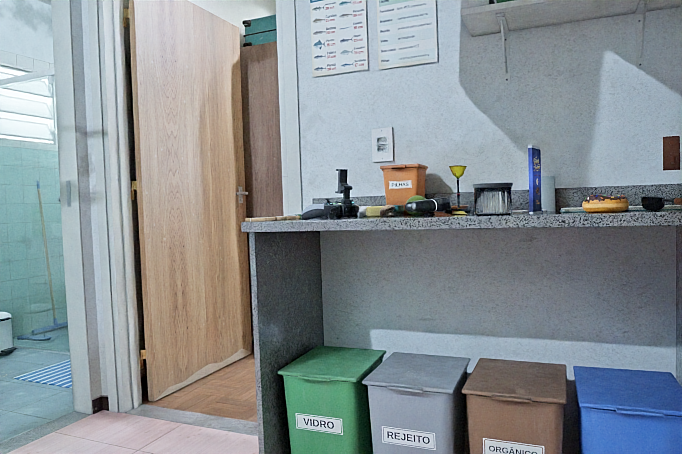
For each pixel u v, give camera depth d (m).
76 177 2.340
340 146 1.897
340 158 1.900
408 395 1.430
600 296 1.586
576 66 1.577
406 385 1.426
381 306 1.869
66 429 2.225
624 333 1.565
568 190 1.589
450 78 1.729
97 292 2.419
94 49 2.334
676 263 1.495
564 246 1.619
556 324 1.641
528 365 1.555
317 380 1.547
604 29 1.541
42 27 4.252
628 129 1.531
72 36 2.318
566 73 1.589
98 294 2.417
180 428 2.210
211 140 2.972
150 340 2.503
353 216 1.506
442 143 1.751
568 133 1.597
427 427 1.417
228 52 3.136
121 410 2.403
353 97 1.867
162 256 2.589
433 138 1.762
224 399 2.541
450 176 1.747
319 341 1.929
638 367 1.555
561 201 1.598
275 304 1.633
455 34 1.714
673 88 1.479
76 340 2.398
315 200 1.928
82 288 2.363
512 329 1.695
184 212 2.748
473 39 1.693
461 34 1.707
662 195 1.490
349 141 1.883
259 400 1.551
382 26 1.803
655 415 1.173
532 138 1.639
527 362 1.584
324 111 1.915
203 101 2.908
